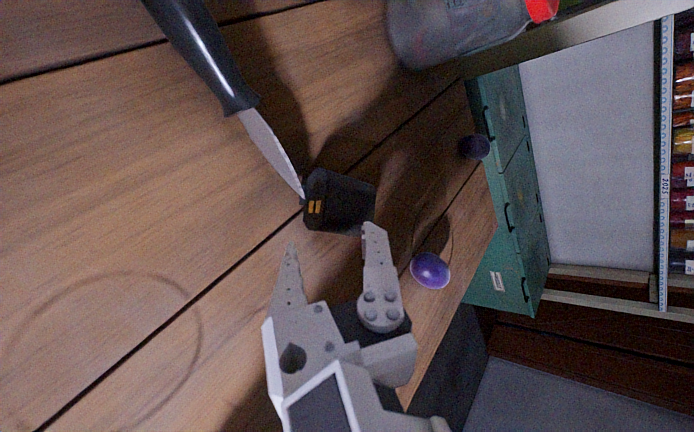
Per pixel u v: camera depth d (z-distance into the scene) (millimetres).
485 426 2277
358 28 297
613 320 2376
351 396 102
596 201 1500
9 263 136
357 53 296
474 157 440
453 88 439
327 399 106
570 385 2273
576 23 484
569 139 1420
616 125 1292
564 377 2274
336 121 277
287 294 166
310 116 256
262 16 226
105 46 160
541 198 1649
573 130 1391
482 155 437
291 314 147
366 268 163
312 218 231
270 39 229
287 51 239
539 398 2285
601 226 1552
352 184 242
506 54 561
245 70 215
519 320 2670
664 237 1187
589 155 1410
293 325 143
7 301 136
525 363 2440
